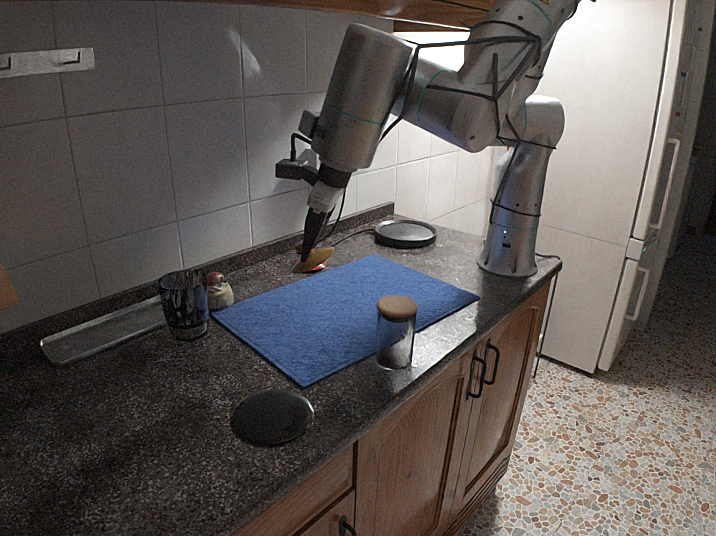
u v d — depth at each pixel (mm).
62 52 765
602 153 1893
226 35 997
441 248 1328
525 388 1427
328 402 739
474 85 644
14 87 730
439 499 1167
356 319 964
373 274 1159
